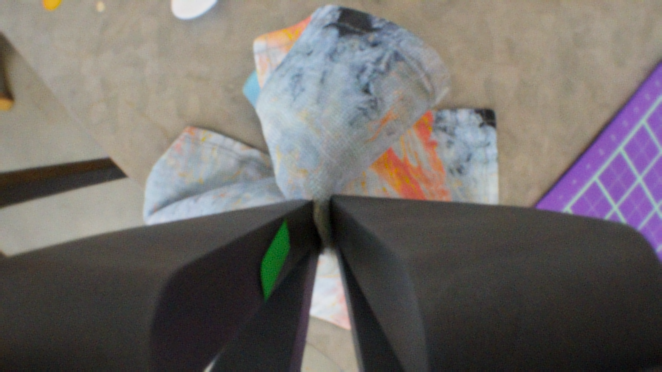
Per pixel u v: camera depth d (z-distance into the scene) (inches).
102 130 8.28
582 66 7.80
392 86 3.64
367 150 3.68
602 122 7.98
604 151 7.94
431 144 7.50
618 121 7.82
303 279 2.99
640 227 8.18
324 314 8.34
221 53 7.98
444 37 7.83
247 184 5.83
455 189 7.56
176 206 6.71
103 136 8.30
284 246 2.29
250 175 8.11
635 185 8.03
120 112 8.21
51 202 43.24
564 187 8.09
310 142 3.59
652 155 7.91
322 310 8.30
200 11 7.45
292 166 3.63
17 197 12.77
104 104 8.19
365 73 3.72
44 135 41.98
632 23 7.58
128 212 43.11
